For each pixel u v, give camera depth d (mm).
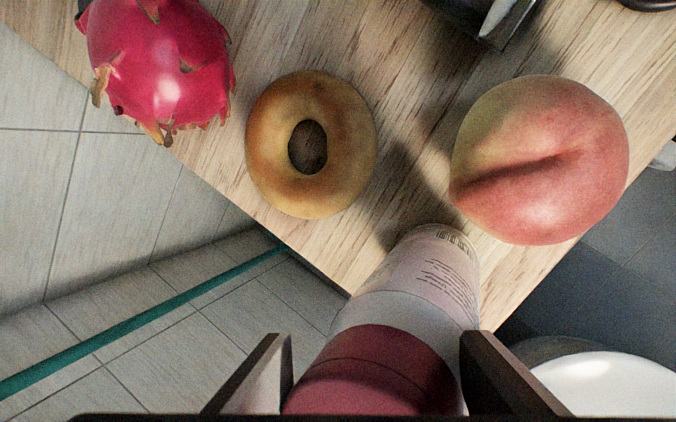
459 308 128
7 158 511
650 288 937
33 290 685
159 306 730
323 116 221
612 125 140
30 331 664
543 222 149
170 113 222
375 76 235
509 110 151
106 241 771
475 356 90
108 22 202
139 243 868
